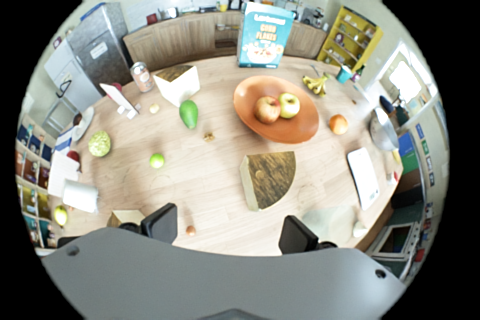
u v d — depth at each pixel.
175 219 0.089
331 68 0.620
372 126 0.383
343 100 0.486
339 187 0.326
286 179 0.225
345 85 0.558
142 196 0.290
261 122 0.376
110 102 0.405
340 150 0.374
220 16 1.516
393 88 2.600
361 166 0.338
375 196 0.299
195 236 0.268
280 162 0.236
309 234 0.059
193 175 0.319
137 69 0.314
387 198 0.313
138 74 0.330
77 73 0.740
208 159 0.336
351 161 0.341
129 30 1.084
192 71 0.337
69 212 0.218
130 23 0.955
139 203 0.282
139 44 1.193
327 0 0.833
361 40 0.965
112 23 0.562
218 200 0.302
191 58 1.913
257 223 0.287
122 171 0.307
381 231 0.943
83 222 0.225
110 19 0.469
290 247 0.071
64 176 0.197
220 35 1.945
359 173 0.328
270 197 0.213
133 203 0.280
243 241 0.270
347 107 0.470
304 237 0.060
